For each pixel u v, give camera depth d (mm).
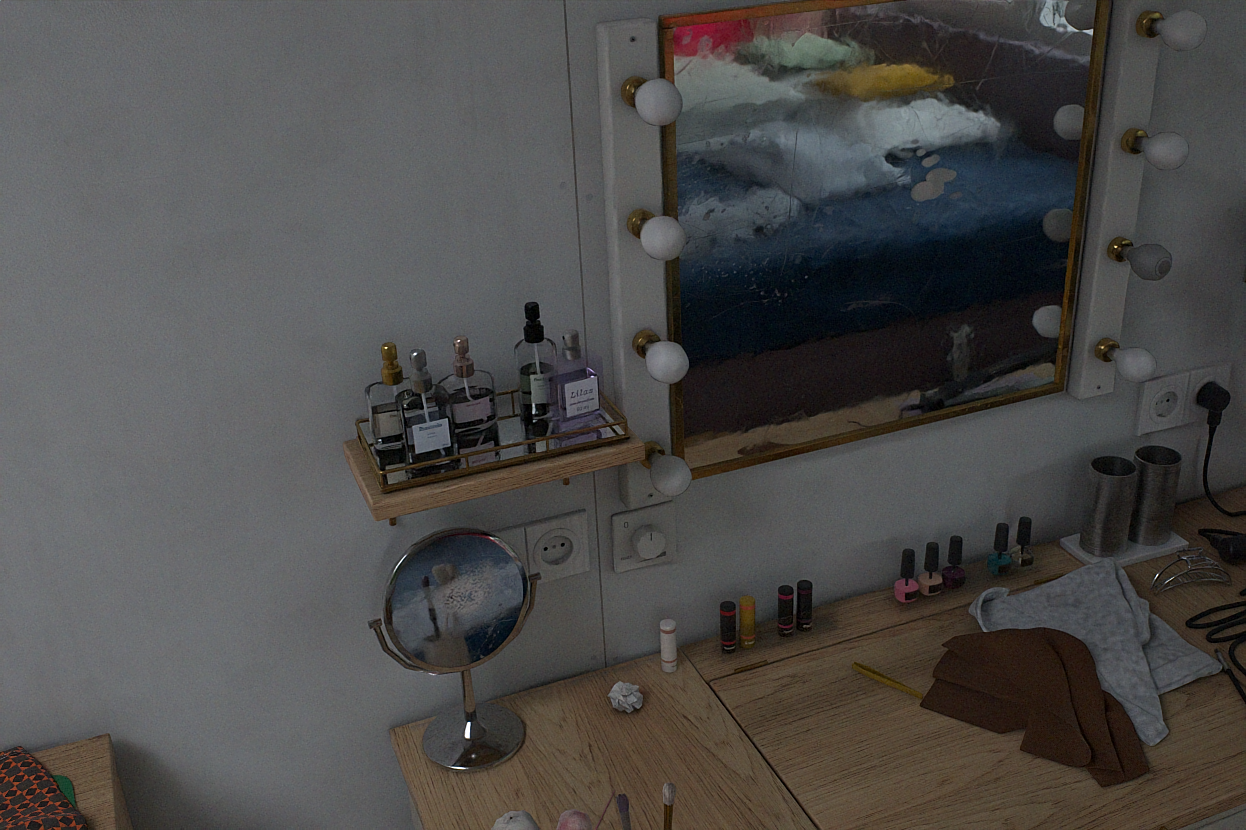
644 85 1219
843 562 1681
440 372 1356
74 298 1187
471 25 1225
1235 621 1599
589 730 1478
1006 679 1506
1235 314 1774
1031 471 1745
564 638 1558
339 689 1465
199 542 1330
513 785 1402
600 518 1508
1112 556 1728
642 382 1420
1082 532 1745
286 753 1472
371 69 1206
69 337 1199
